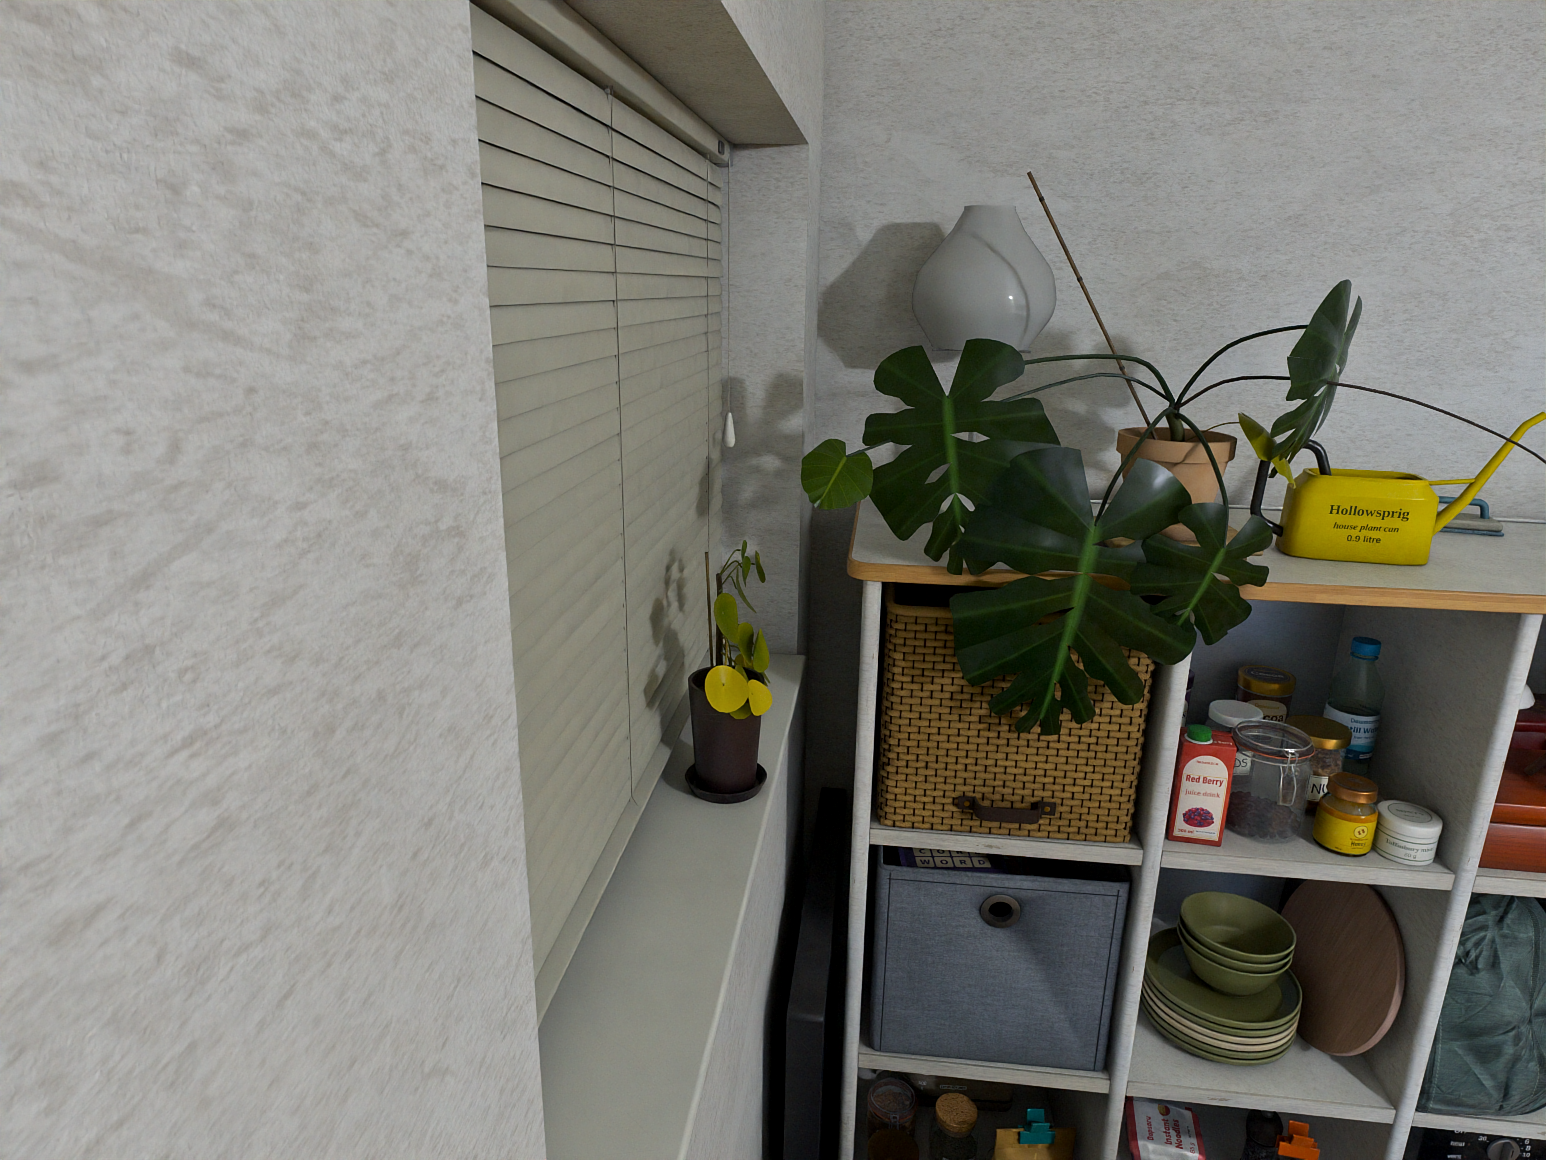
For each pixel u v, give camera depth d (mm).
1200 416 1438
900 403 1486
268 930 191
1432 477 1423
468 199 263
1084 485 1019
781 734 1144
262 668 185
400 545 236
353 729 218
